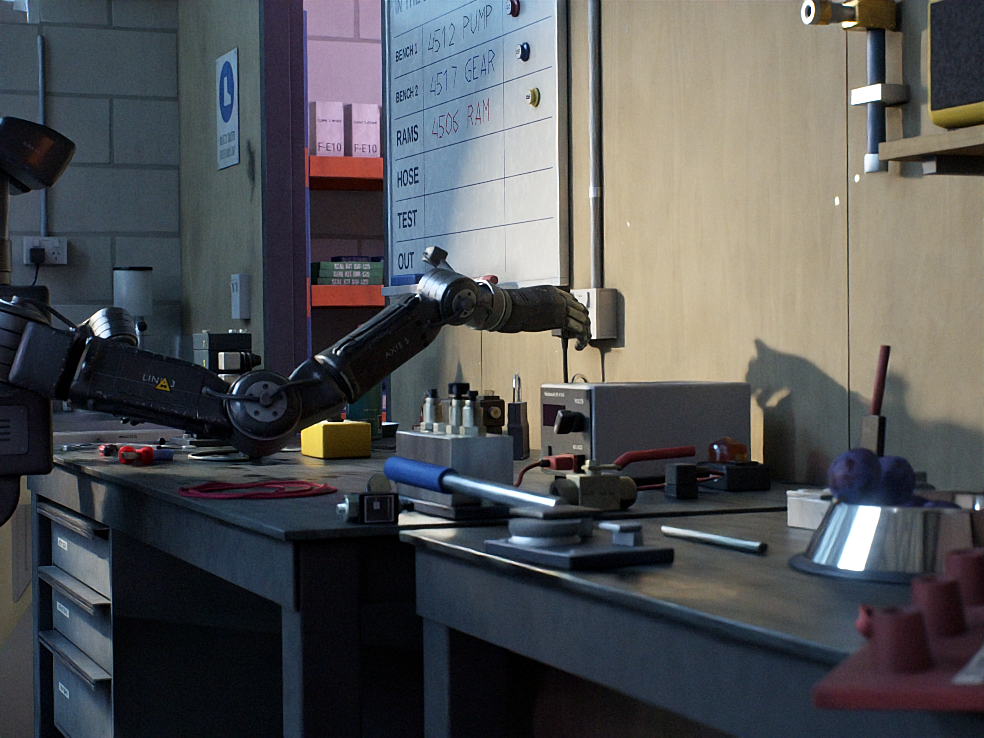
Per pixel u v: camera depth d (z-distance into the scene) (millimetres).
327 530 1852
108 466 2828
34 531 3417
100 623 2964
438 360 3622
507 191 3255
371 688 3031
